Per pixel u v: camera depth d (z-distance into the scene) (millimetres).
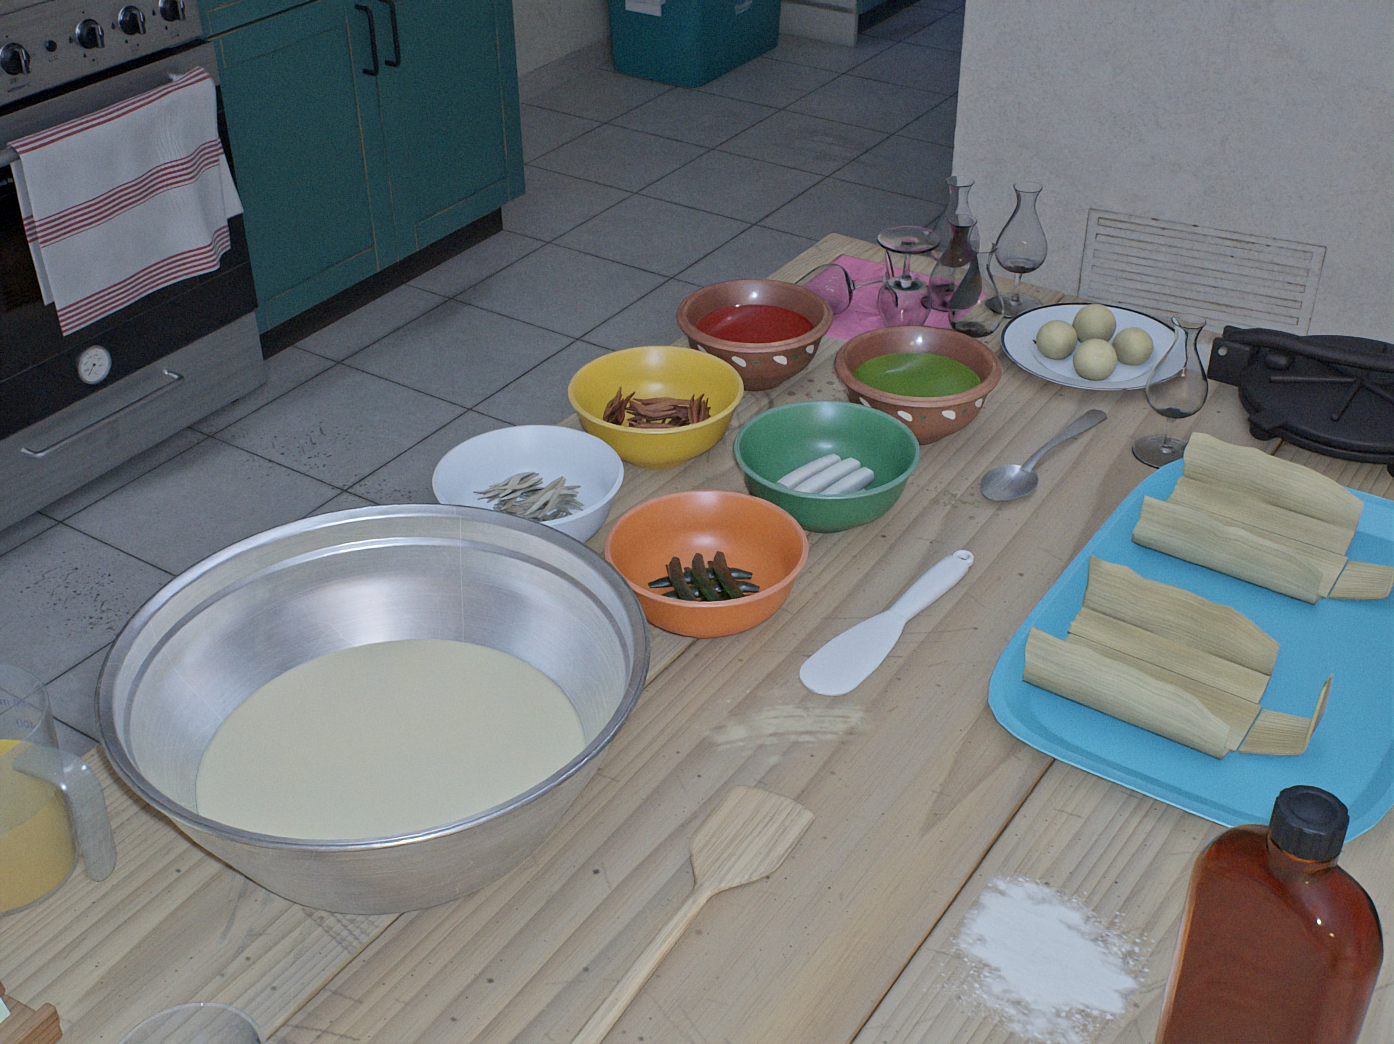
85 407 2900
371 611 1136
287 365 3408
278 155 3184
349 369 3392
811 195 4119
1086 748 1084
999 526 1304
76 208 2656
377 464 3087
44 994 926
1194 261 3020
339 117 3289
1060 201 3075
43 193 2596
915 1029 902
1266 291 2992
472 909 976
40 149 2567
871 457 1340
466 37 3530
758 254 3836
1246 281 2992
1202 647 1149
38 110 2625
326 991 927
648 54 4785
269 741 1056
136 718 991
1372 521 1289
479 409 3254
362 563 1129
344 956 947
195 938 959
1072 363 1516
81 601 2739
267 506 2972
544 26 4671
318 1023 908
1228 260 2986
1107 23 2873
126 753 926
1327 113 2796
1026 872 998
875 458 1337
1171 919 966
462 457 1293
